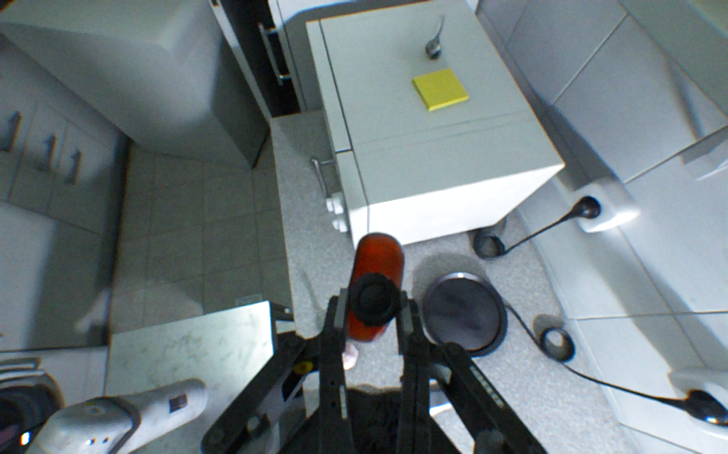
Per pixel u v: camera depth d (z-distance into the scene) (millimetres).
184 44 1103
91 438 384
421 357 135
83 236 1403
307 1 579
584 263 533
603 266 494
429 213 486
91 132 1587
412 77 500
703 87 150
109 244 1619
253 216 1701
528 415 526
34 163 1246
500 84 488
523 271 630
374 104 478
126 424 434
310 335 590
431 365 140
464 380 125
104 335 1460
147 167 1860
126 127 1658
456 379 130
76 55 1171
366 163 433
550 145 436
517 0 557
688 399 357
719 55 141
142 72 1179
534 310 598
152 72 1165
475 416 119
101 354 1377
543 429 517
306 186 729
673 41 158
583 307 559
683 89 335
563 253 581
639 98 383
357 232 497
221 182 1800
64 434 371
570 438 511
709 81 147
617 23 390
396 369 561
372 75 504
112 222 1673
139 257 1620
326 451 93
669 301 401
